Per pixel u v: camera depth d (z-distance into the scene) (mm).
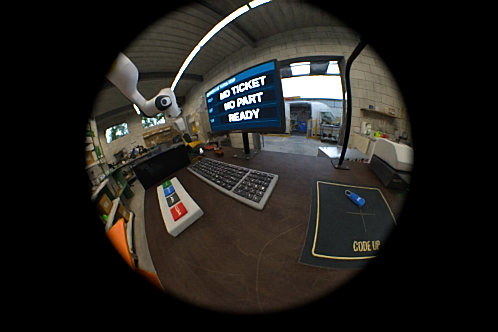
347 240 55
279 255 85
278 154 475
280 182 269
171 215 136
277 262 74
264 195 212
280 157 437
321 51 696
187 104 3958
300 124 5667
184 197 197
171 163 379
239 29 682
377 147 136
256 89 293
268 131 340
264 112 316
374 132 684
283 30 731
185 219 135
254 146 2615
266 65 228
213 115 481
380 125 544
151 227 105
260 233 132
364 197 106
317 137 3698
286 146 3194
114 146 1471
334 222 102
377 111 458
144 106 233
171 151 377
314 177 252
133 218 537
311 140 3601
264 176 276
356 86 645
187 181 318
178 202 178
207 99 459
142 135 2990
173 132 4604
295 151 2655
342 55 486
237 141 2868
